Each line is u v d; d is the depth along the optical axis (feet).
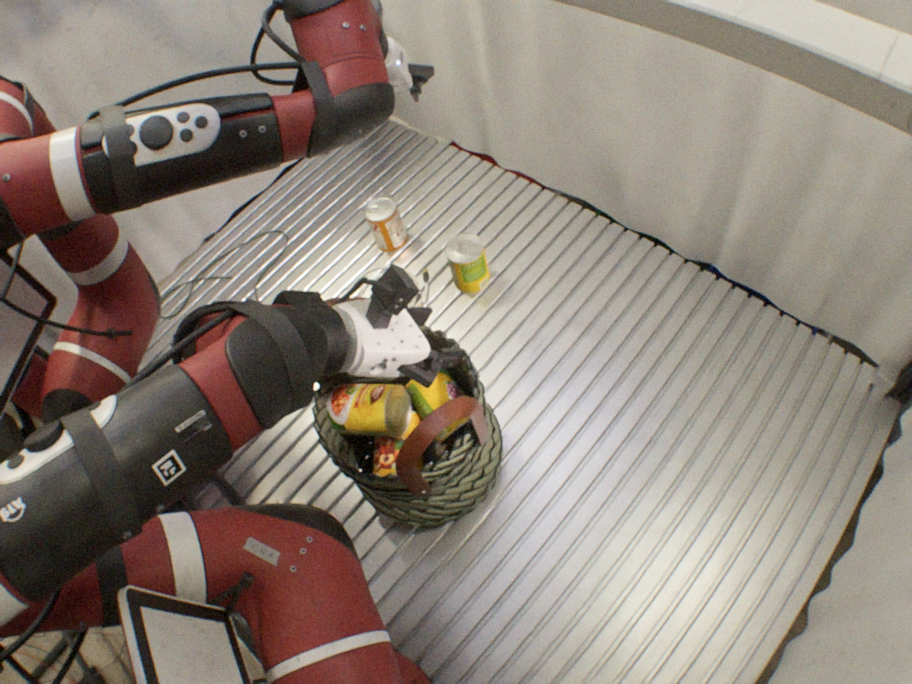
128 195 1.529
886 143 2.088
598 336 3.481
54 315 3.788
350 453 2.783
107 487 1.059
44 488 0.984
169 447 1.169
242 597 1.688
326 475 3.309
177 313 4.202
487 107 4.001
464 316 3.726
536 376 3.415
